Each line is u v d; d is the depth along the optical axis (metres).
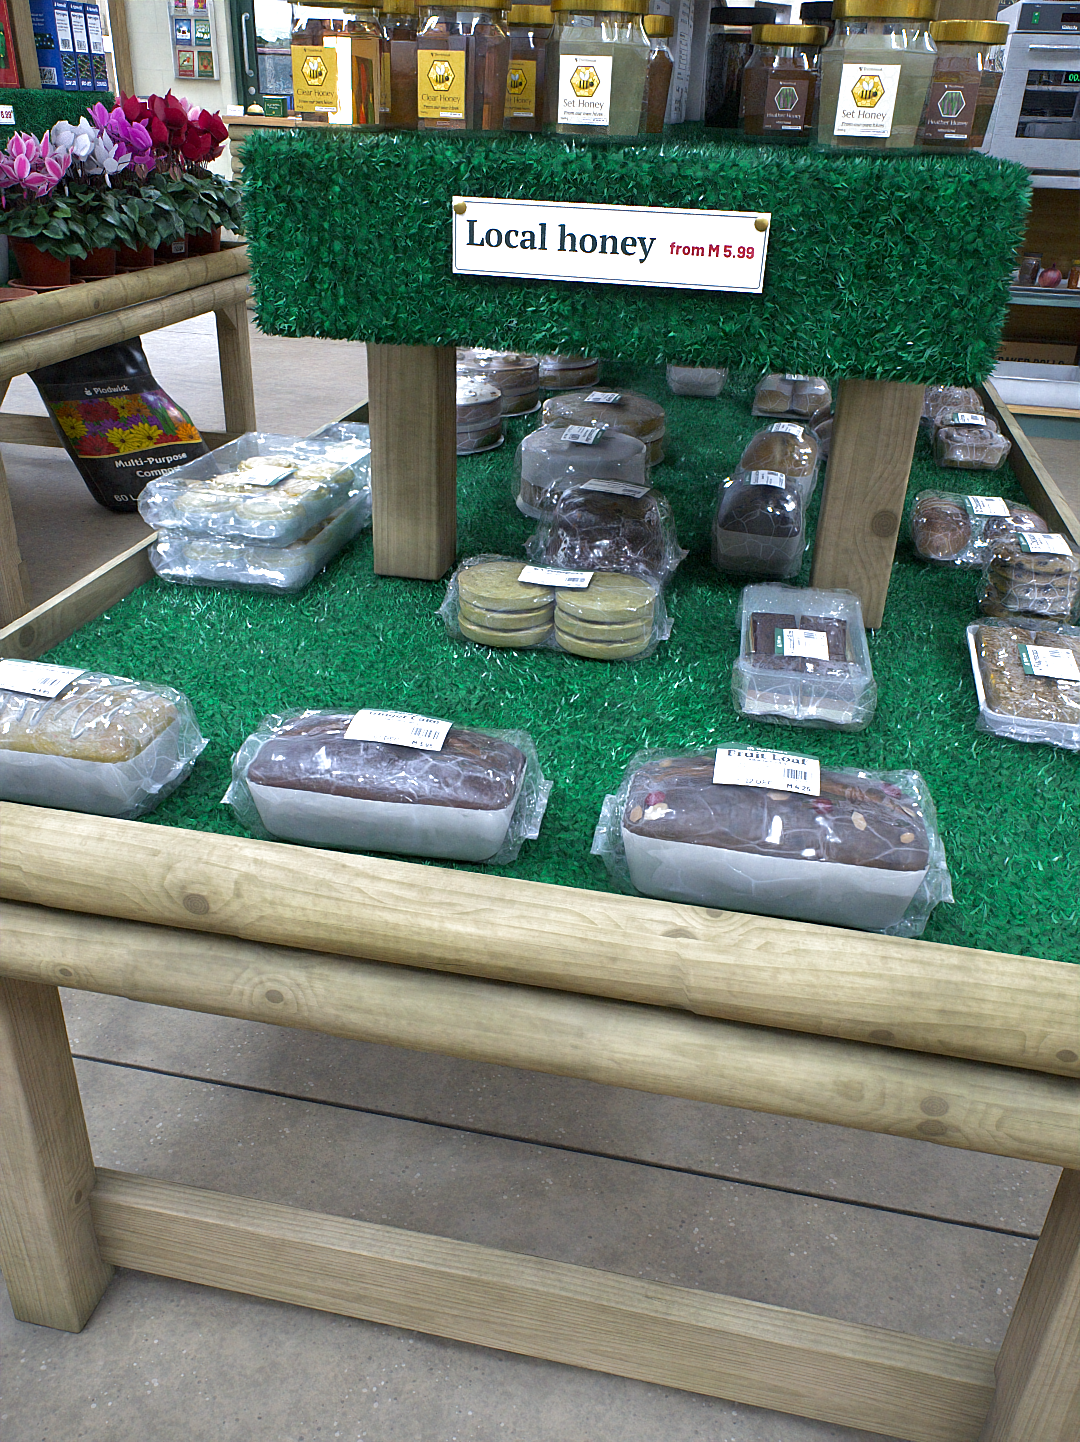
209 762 0.866
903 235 0.780
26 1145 1.011
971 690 1.019
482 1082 1.437
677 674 1.021
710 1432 1.069
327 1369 1.109
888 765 0.897
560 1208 1.278
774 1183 1.318
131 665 0.999
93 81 2.930
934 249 0.783
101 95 2.961
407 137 0.856
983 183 0.761
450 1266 1.056
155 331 5.687
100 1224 1.126
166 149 3.199
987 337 0.803
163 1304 1.162
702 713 0.953
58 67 2.796
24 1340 1.125
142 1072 1.432
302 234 0.861
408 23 0.966
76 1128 1.073
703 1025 0.691
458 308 0.866
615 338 0.852
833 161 0.775
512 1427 1.067
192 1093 1.405
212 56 8.383
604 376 2.126
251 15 8.367
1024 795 0.864
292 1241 1.078
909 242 0.784
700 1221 1.270
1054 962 0.642
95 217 2.688
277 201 0.856
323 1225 1.089
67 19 2.796
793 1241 1.252
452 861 0.761
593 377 2.039
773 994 0.651
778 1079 0.680
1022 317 4.740
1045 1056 0.633
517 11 0.947
